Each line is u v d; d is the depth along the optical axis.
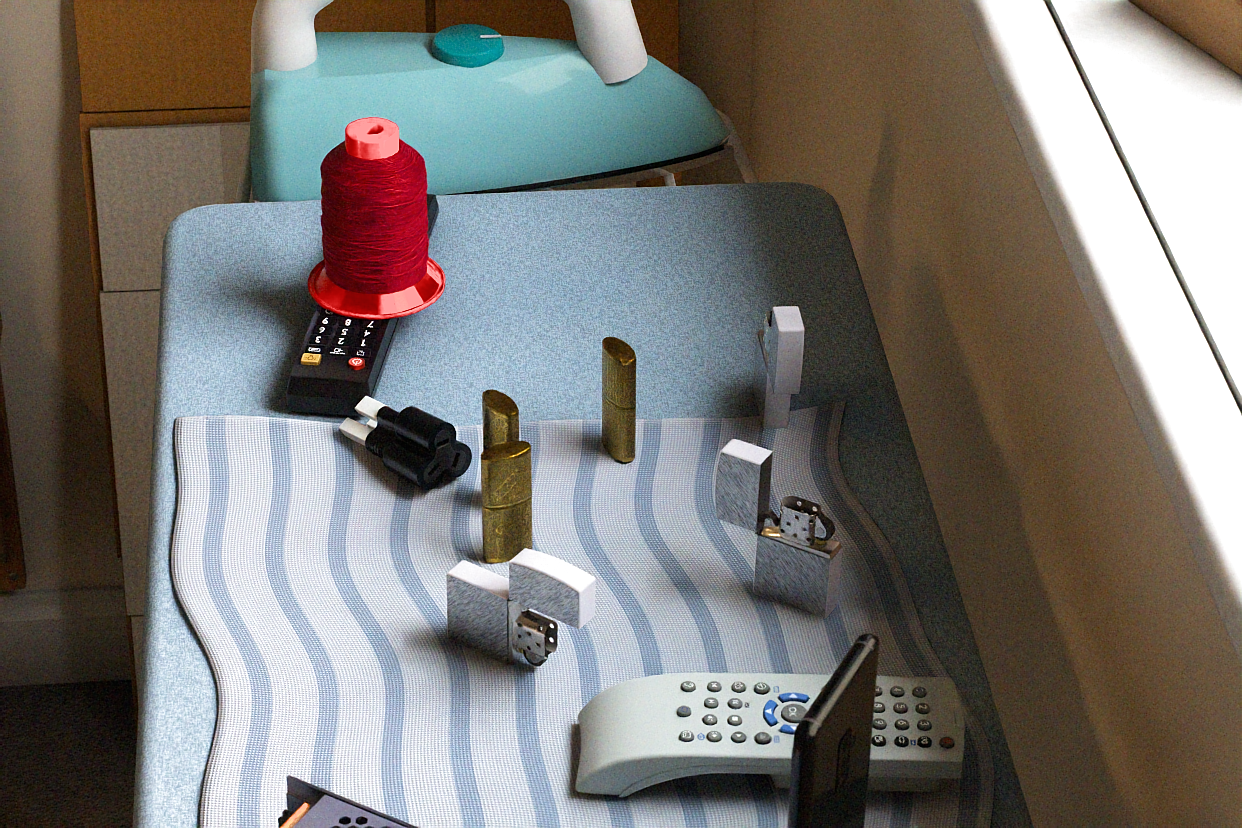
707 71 2.463
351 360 1.522
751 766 1.269
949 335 1.701
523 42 1.738
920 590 1.408
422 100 1.704
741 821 1.273
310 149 1.697
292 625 1.380
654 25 2.407
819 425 1.517
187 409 1.526
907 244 1.816
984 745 1.314
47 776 2.624
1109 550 1.360
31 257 2.499
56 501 2.637
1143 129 1.319
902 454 1.499
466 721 1.325
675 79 1.751
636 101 1.740
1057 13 1.411
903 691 1.301
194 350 1.571
